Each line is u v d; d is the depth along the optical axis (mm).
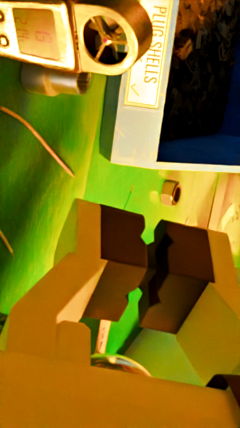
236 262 1187
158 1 607
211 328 149
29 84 556
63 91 551
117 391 112
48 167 618
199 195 968
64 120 625
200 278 148
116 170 735
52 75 547
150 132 629
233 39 883
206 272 150
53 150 620
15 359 111
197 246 154
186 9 742
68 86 545
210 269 151
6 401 104
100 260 142
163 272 150
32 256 625
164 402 113
